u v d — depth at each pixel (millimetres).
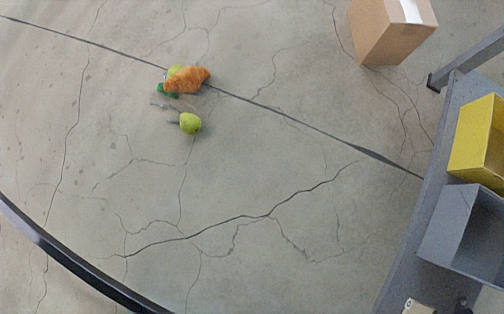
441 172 659
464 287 620
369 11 712
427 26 610
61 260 586
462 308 592
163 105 845
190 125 783
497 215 625
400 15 607
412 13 607
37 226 622
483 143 529
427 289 622
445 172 659
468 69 666
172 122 843
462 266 622
